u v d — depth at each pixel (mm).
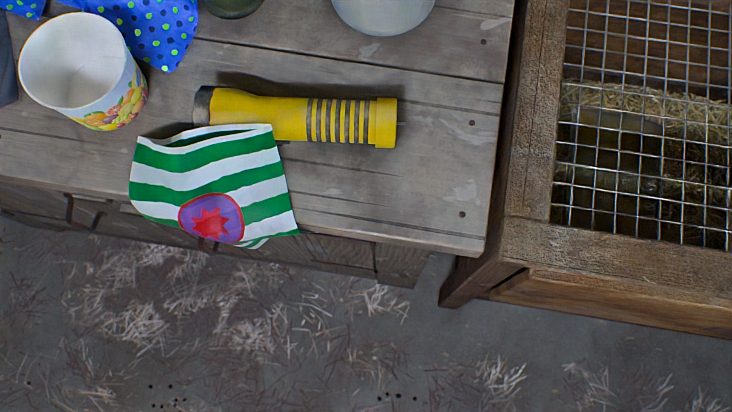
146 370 1377
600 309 885
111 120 592
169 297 1420
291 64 634
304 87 627
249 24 647
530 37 728
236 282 1426
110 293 1423
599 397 1358
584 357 1385
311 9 651
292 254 1186
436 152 609
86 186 599
